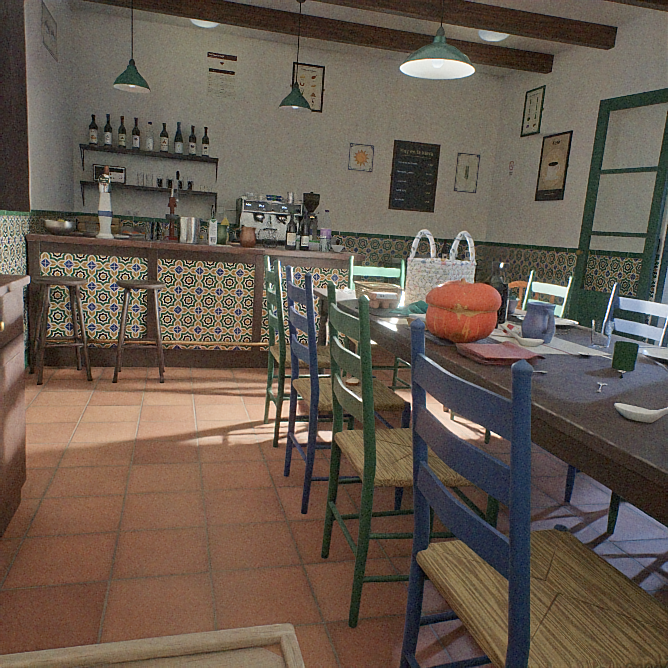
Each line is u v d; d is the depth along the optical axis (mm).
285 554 2061
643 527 2466
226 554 2036
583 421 1240
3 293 1835
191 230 4418
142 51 5981
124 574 1886
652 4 4292
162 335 4454
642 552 2262
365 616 1763
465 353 1829
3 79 3152
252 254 4495
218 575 1913
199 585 1855
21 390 2150
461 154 7001
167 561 1971
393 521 2351
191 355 4524
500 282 2407
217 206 6399
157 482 2546
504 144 6925
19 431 2137
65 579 1842
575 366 1800
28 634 1599
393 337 2221
